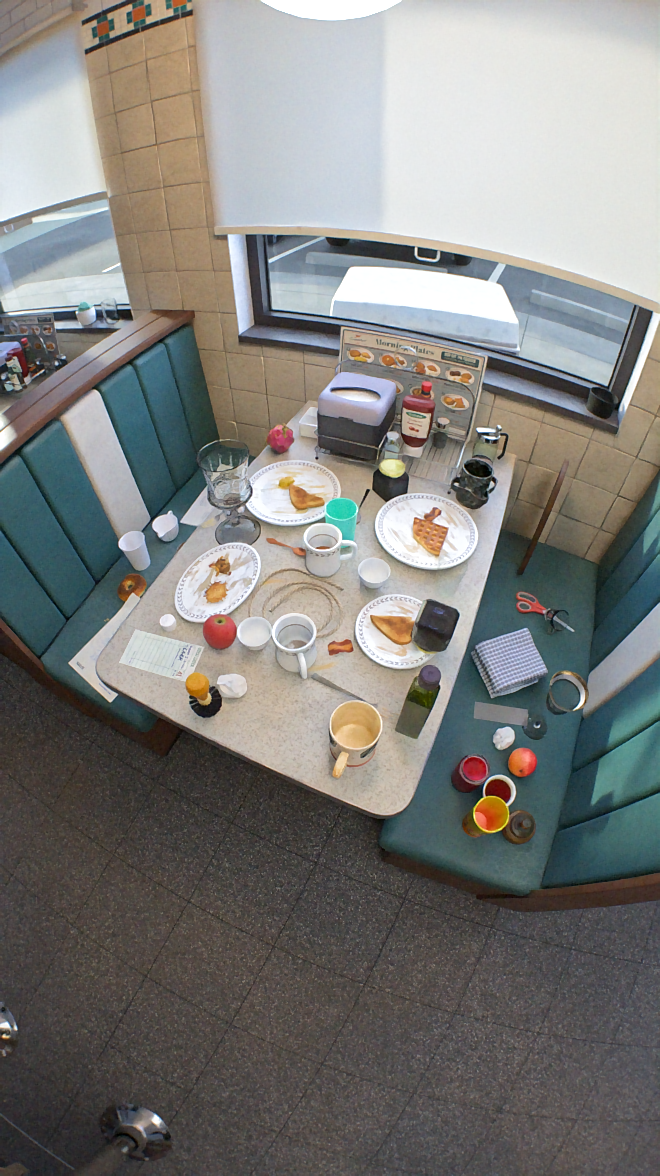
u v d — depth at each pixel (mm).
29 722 1662
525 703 1184
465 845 982
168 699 914
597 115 517
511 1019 1013
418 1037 1013
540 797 1033
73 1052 943
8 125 895
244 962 1183
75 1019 1020
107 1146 629
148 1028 1031
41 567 1213
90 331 1656
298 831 1436
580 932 1155
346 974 1155
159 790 1519
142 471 1484
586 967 1078
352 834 1425
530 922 1203
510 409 1260
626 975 1029
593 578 1421
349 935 1231
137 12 542
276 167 922
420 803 1049
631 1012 941
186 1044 1007
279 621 908
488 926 1213
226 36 603
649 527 1079
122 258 1339
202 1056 984
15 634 1198
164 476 1596
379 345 1222
